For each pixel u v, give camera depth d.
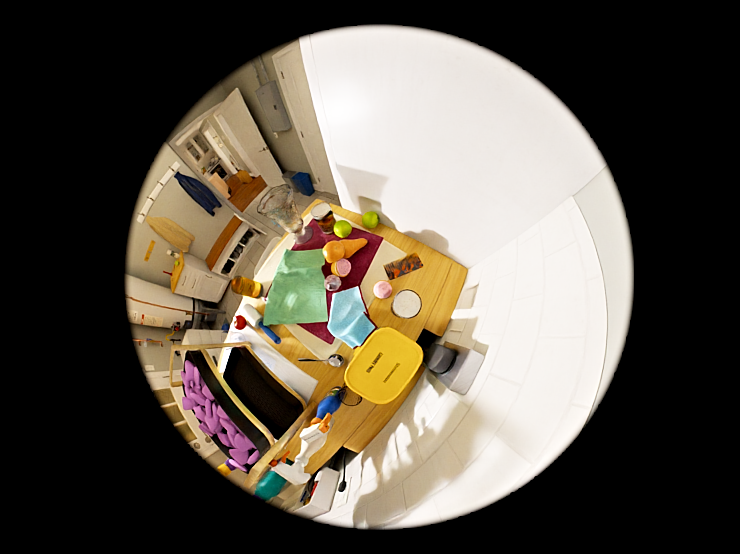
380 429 0.321
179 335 0.644
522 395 0.085
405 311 0.339
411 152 0.237
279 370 0.380
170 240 0.529
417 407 0.279
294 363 0.393
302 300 0.454
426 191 0.318
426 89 0.097
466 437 0.106
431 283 0.481
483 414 0.117
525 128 0.069
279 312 0.442
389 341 0.275
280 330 0.427
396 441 0.221
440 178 0.263
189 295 0.830
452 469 0.069
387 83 0.104
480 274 0.385
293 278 0.473
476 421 0.117
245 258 1.665
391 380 0.249
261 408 0.263
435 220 0.393
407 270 0.490
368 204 0.489
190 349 0.141
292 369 0.385
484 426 0.099
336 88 0.126
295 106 0.651
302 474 0.092
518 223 0.224
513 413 0.078
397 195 0.383
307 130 0.961
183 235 0.693
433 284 0.480
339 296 0.456
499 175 0.173
